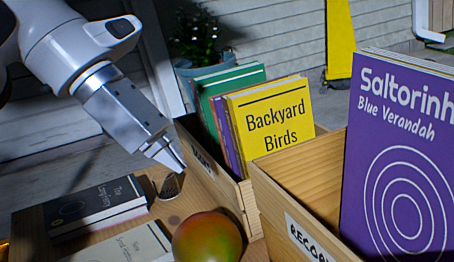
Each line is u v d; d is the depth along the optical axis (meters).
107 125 0.526
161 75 3.236
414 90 0.542
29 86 3.063
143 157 2.986
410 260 0.611
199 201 0.952
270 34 3.569
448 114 0.502
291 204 0.546
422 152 0.550
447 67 0.525
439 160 0.527
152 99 3.519
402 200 0.602
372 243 0.685
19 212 1.000
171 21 3.155
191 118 1.073
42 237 0.900
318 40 3.825
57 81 0.498
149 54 3.238
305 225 0.529
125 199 0.914
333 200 0.767
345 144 0.731
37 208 1.007
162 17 3.120
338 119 3.165
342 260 0.466
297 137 0.836
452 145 0.505
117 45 0.536
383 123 0.606
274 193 0.591
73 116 3.277
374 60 0.597
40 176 2.914
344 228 0.750
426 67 0.536
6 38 0.461
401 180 0.596
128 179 0.990
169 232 0.864
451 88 0.491
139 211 0.925
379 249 0.672
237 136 0.788
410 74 0.543
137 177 1.083
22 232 0.926
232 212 0.833
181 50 3.051
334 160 0.732
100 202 0.915
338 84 3.623
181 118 1.060
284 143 0.826
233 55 3.172
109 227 0.904
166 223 0.893
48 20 0.484
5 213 2.540
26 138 3.177
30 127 3.163
